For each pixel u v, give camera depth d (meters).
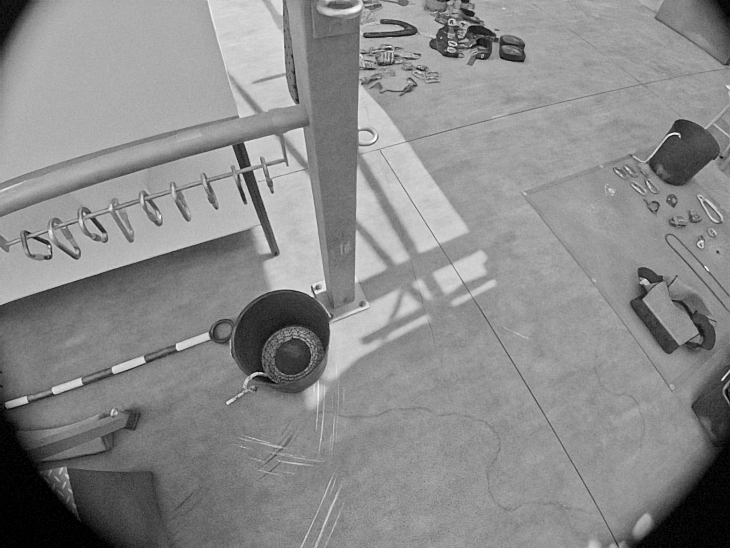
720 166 2.222
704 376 1.420
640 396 1.377
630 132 2.368
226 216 1.520
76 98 0.771
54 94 0.738
